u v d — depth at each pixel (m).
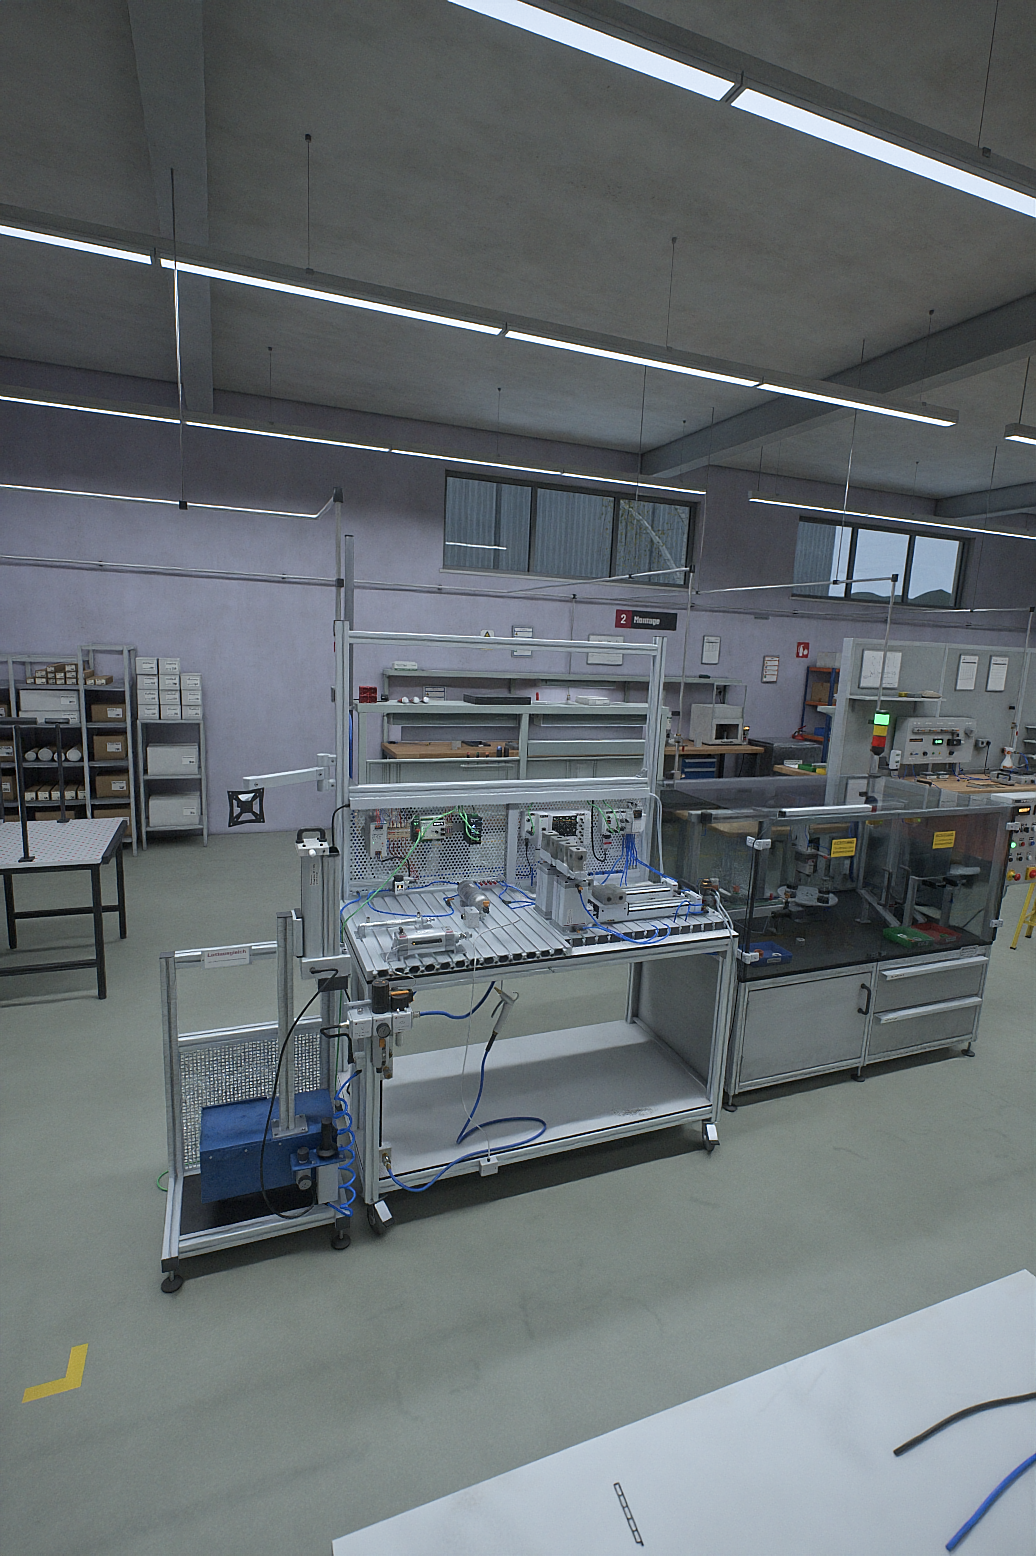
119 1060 3.399
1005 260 3.872
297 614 7.098
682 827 5.111
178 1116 2.484
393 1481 1.756
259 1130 2.370
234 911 5.251
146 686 6.391
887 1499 0.950
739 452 6.696
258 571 6.907
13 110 3.065
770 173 3.253
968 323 4.562
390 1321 2.165
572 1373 2.035
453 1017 2.402
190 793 6.903
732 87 1.955
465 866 3.093
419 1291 2.268
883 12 2.416
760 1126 3.130
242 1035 2.514
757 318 4.674
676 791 9.038
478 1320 2.180
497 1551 0.878
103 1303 2.182
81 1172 2.697
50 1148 2.812
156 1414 1.881
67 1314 2.142
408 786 2.928
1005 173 2.301
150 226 3.911
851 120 2.081
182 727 6.908
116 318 5.110
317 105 2.958
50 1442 1.806
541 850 2.838
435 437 7.269
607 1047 3.313
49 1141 2.850
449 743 7.748
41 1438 1.814
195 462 6.564
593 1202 2.662
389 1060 2.419
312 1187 2.350
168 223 3.306
